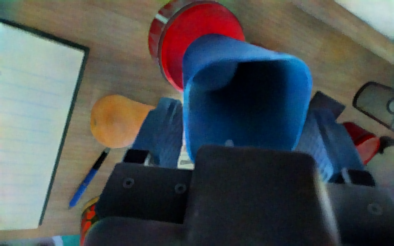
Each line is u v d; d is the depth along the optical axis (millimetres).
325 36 431
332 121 117
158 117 119
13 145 307
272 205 53
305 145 130
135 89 345
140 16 299
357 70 514
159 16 292
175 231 71
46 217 399
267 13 364
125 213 76
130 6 290
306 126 129
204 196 55
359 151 559
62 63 281
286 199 54
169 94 370
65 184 381
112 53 309
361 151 563
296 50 422
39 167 336
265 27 375
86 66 305
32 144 315
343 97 543
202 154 64
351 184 89
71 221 424
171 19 260
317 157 111
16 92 278
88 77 312
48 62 275
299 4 355
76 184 389
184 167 461
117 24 294
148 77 343
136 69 331
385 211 75
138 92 349
